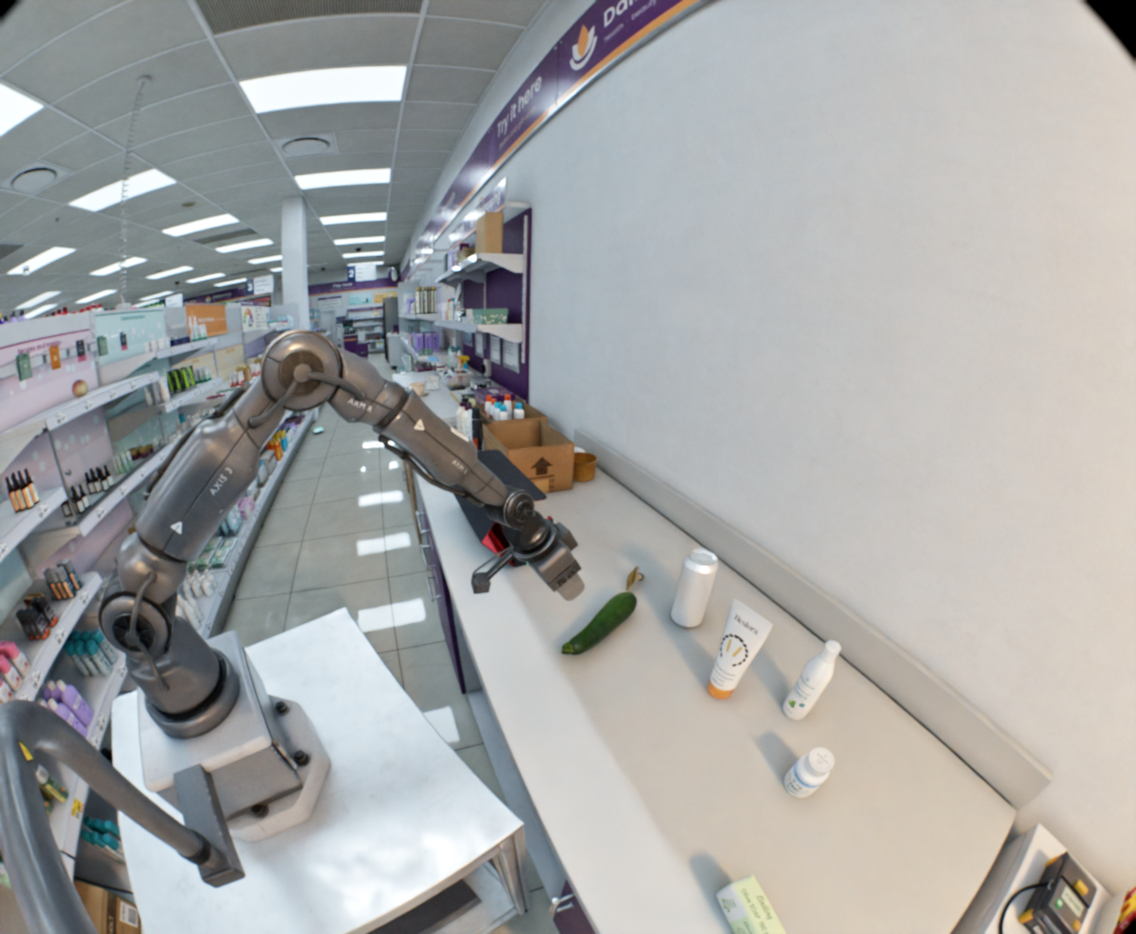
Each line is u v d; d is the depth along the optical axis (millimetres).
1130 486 156
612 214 1189
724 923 266
